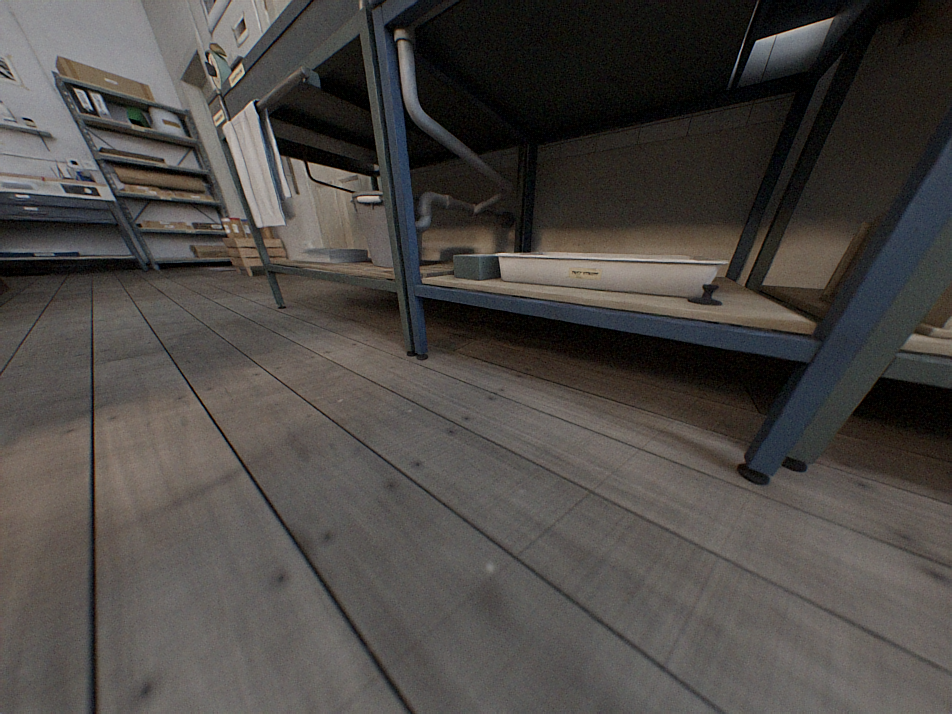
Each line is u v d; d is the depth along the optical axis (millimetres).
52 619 240
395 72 521
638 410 561
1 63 2391
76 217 2516
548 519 335
